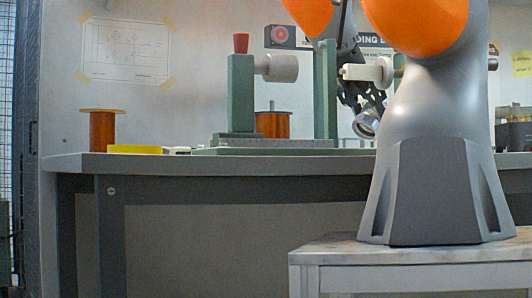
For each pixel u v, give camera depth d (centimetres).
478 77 124.0
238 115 131.6
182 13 190.5
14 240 526.6
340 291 101.5
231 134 130.2
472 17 122.0
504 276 100.3
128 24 183.5
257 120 177.0
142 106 181.5
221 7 195.5
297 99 200.4
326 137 151.7
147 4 186.7
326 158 126.6
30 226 431.5
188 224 182.2
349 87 173.2
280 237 192.3
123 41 182.1
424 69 126.7
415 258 101.5
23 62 521.5
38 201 167.8
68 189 163.2
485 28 126.9
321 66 184.6
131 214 176.2
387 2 116.6
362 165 129.4
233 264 185.3
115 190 113.8
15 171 536.7
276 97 197.8
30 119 444.7
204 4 193.6
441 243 107.3
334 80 153.9
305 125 200.0
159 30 186.9
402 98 121.9
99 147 145.5
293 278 102.1
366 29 213.5
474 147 116.4
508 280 100.1
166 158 114.5
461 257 101.1
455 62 124.7
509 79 232.7
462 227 107.6
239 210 188.8
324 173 126.0
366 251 103.3
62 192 162.4
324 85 154.2
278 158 122.8
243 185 124.0
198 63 190.0
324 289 101.7
